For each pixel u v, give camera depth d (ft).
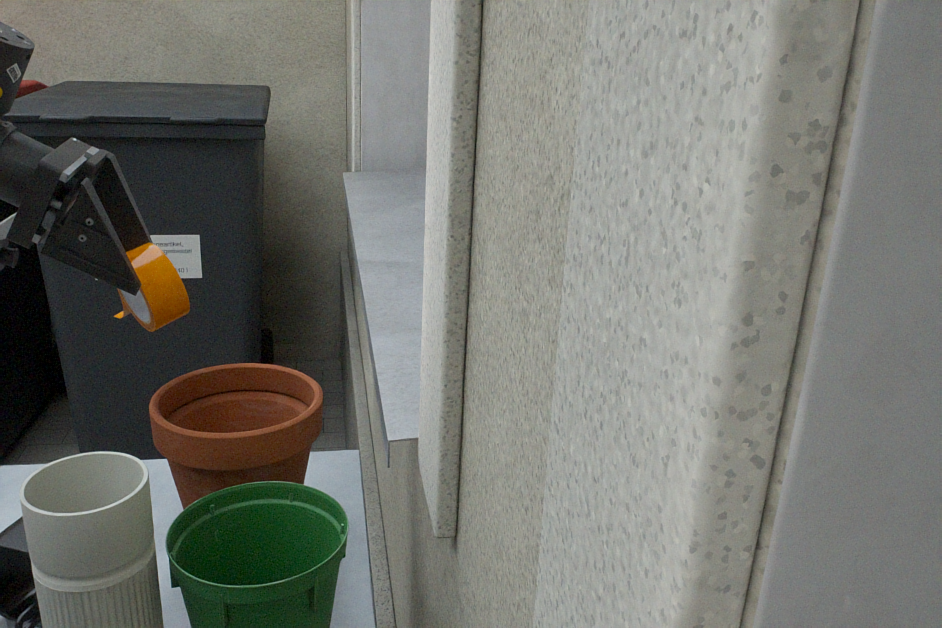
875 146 0.526
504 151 1.484
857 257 0.552
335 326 10.324
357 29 6.173
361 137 6.441
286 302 10.112
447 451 1.984
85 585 1.707
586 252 0.855
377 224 4.867
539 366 1.267
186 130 6.440
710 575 0.633
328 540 2.095
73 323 6.908
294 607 1.837
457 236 1.803
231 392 2.692
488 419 1.663
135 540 1.755
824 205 0.549
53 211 2.114
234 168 6.677
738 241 0.550
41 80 8.821
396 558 3.827
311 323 10.258
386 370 2.866
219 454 2.241
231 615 1.803
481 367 1.727
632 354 0.734
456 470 2.007
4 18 8.554
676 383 0.645
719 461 0.599
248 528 2.150
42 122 6.213
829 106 0.519
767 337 0.569
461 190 1.770
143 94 7.129
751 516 0.620
